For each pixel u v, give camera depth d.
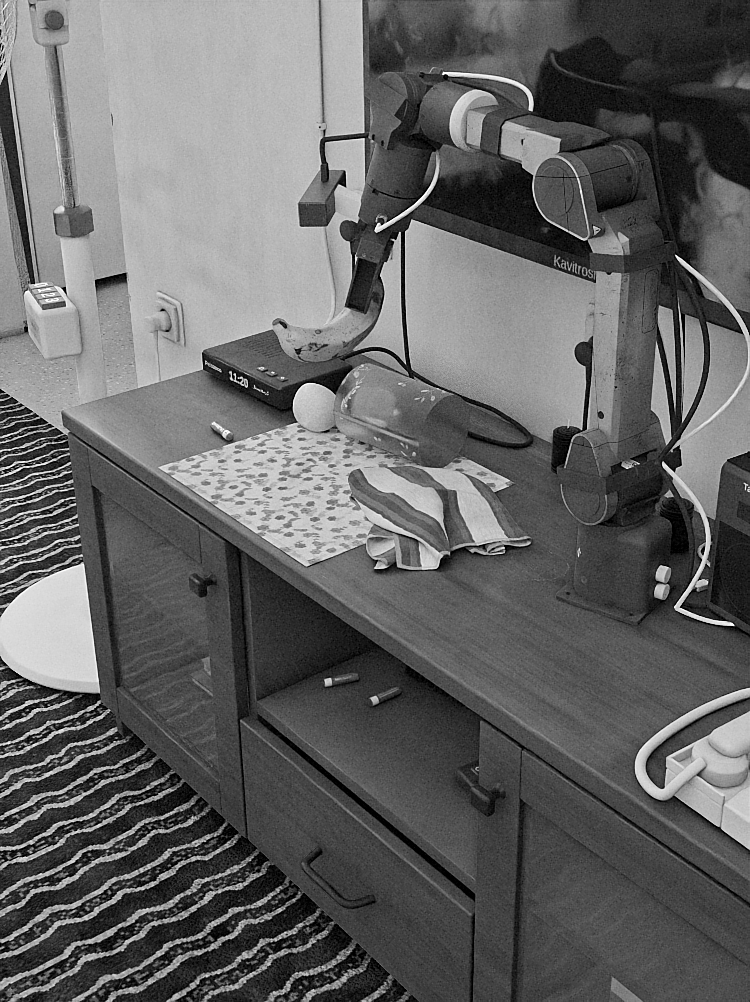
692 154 1.324
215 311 2.338
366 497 1.566
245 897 1.779
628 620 1.369
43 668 2.188
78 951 1.702
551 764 1.216
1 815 1.922
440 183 1.622
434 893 1.443
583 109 1.415
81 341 2.079
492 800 1.267
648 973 1.280
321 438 1.746
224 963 1.682
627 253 1.236
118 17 2.299
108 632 1.935
